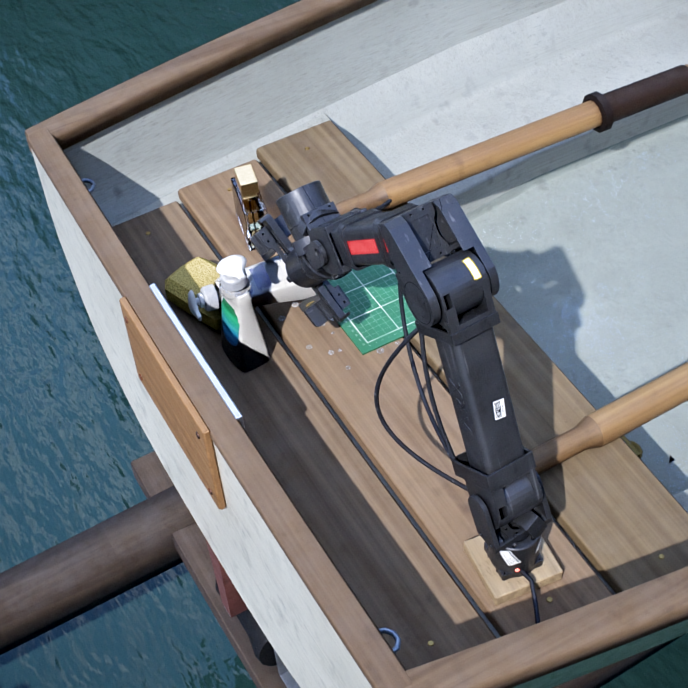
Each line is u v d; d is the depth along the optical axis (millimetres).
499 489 1458
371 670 1306
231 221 2028
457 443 1711
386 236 1376
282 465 1706
